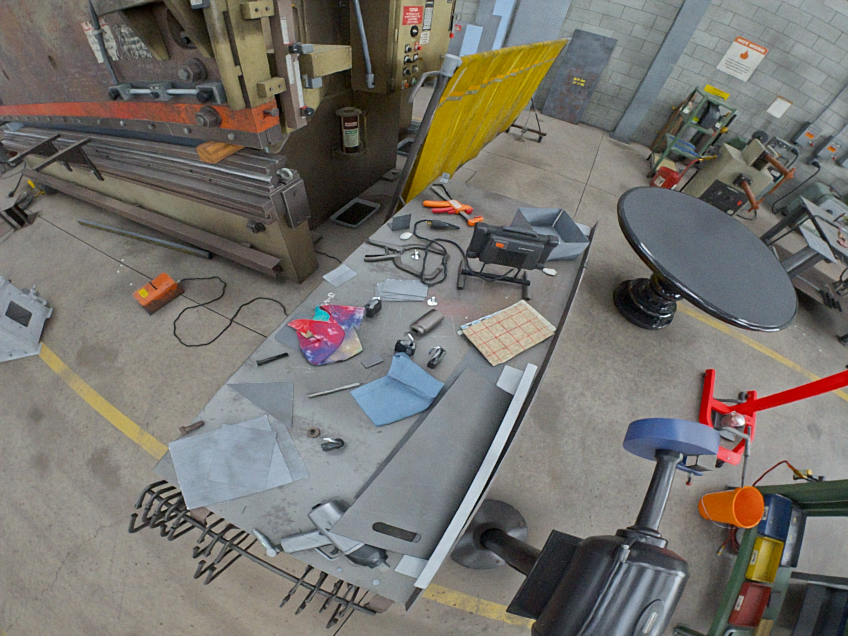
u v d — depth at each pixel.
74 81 1.046
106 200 2.036
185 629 0.943
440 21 1.262
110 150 1.519
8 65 1.020
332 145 1.863
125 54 0.821
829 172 2.577
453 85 1.071
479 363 0.889
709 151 1.857
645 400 1.730
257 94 0.921
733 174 1.751
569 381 1.777
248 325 1.848
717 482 1.449
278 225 1.516
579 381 1.779
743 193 1.818
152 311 1.831
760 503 1.146
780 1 1.318
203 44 0.691
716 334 2.038
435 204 1.222
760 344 2.021
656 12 2.195
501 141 3.325
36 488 1.189
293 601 1.096
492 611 1.111
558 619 0.437
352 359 0.877
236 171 1.304
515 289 1.041
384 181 2.686
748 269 1.378
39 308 1.682
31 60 0.946
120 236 2.214
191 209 1.747
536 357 0.912
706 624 0.978
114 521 1.185
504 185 2.781
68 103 1.235
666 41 2.339
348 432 0.771
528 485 1.459
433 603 1.132
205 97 0.853
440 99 1.115
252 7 0.613
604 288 2.179
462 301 1.001
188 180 1.417
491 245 0.865
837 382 0.973
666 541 0.499
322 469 0.718
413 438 0.673
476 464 0.716
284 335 0.900
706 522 1.321
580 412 1.678
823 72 1.685
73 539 1.087
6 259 2.048
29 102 1.355
